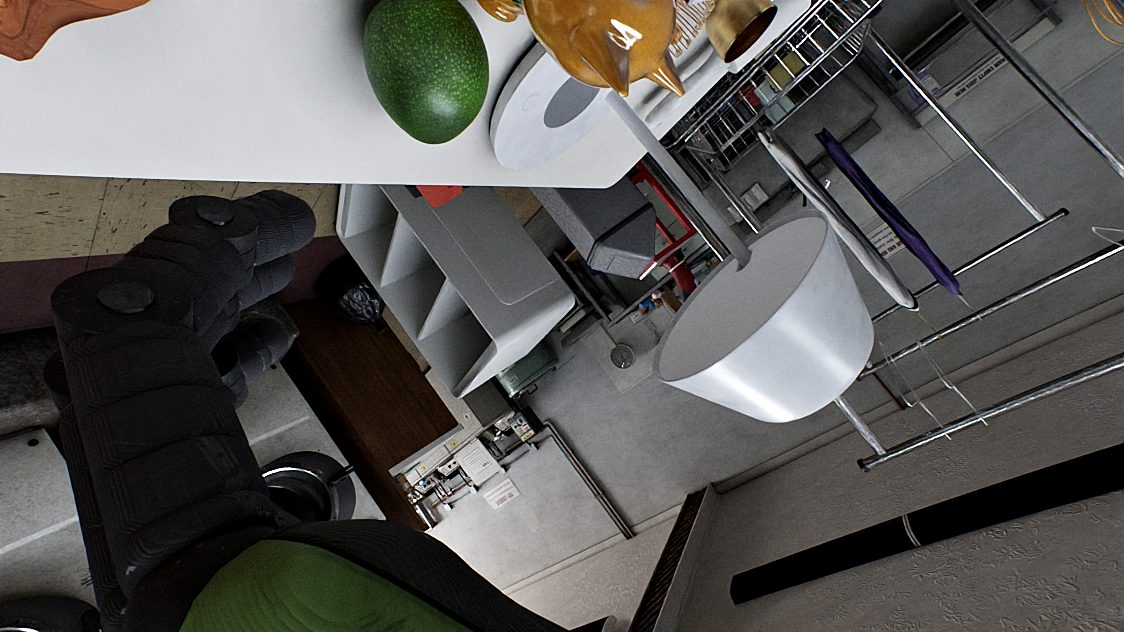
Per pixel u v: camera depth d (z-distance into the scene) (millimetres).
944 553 2535
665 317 4878
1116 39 3093
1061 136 3292
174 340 72
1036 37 3219
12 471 1361
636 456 5435
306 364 2187
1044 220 1796
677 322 523
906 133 3644
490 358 1568
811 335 354
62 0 180
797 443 4581
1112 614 1841
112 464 59
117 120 234
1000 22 3292
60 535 1358
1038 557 2200
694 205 491
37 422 1439
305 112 297
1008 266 3569
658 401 5143
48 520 1351
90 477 74
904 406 4081
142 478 58
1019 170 3420
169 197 1361
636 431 5356
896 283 1363
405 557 57
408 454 2241
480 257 1607
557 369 5635
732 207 3729
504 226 1711
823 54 1702
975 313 1473
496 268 1616
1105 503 2227
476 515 6890
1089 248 3363
